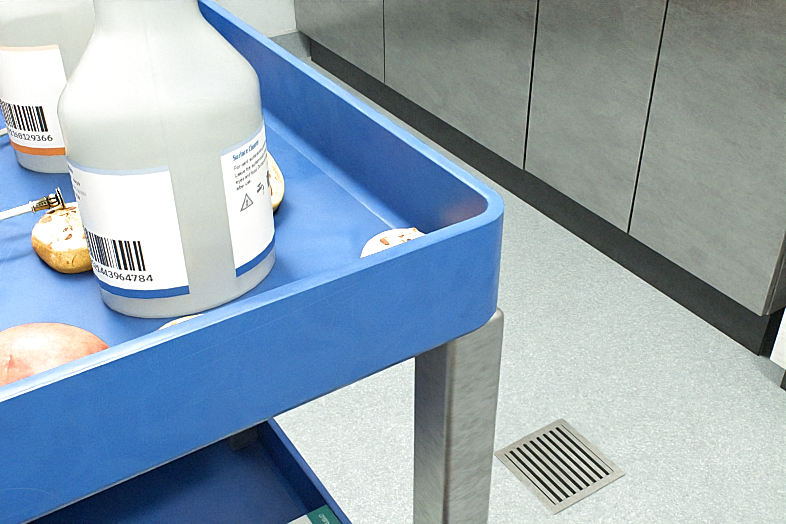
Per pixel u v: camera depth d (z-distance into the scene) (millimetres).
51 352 321
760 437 1564
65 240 419
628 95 1759
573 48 1851
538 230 2134
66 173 507
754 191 1571
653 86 1703
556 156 2009
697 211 1700
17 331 327
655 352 1757
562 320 1845
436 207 421
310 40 3001
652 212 1804
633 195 1839
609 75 1787
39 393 286
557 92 1938
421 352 383
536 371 1714
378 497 1461
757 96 1504
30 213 470
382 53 2529
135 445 319
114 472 320
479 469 455
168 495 791
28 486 302
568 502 1445
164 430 323
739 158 1576
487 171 2343
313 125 512
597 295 1915
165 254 373
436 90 2349
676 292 1881
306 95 507
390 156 444
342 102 471
